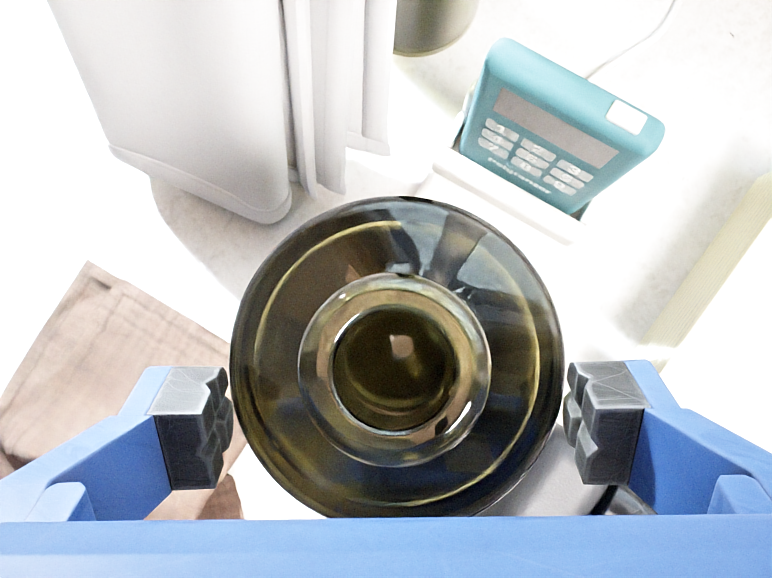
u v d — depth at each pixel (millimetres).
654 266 322
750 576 67
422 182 329
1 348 328
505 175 302
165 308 325
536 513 219
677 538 72
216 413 120
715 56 330
